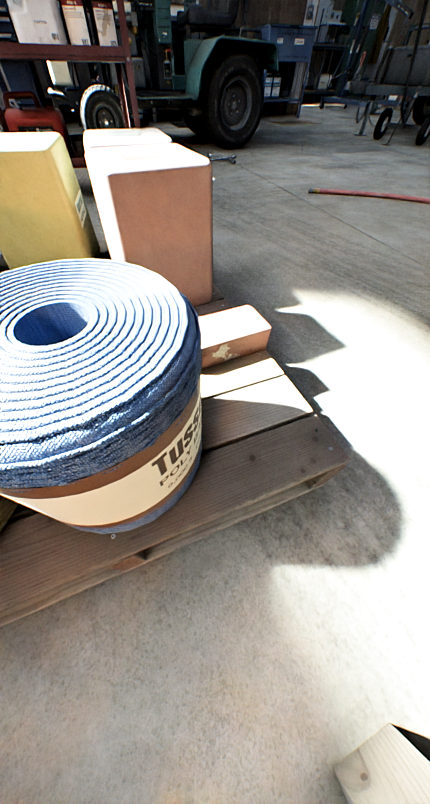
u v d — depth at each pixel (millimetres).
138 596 381
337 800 276
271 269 1015
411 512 458
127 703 317
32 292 229
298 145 2742
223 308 635
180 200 457
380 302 878
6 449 139
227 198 1575
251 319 513
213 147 2616
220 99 2243
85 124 2135
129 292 230
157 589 386
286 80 4377
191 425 246
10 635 353
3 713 311
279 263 1048
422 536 435
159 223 469
